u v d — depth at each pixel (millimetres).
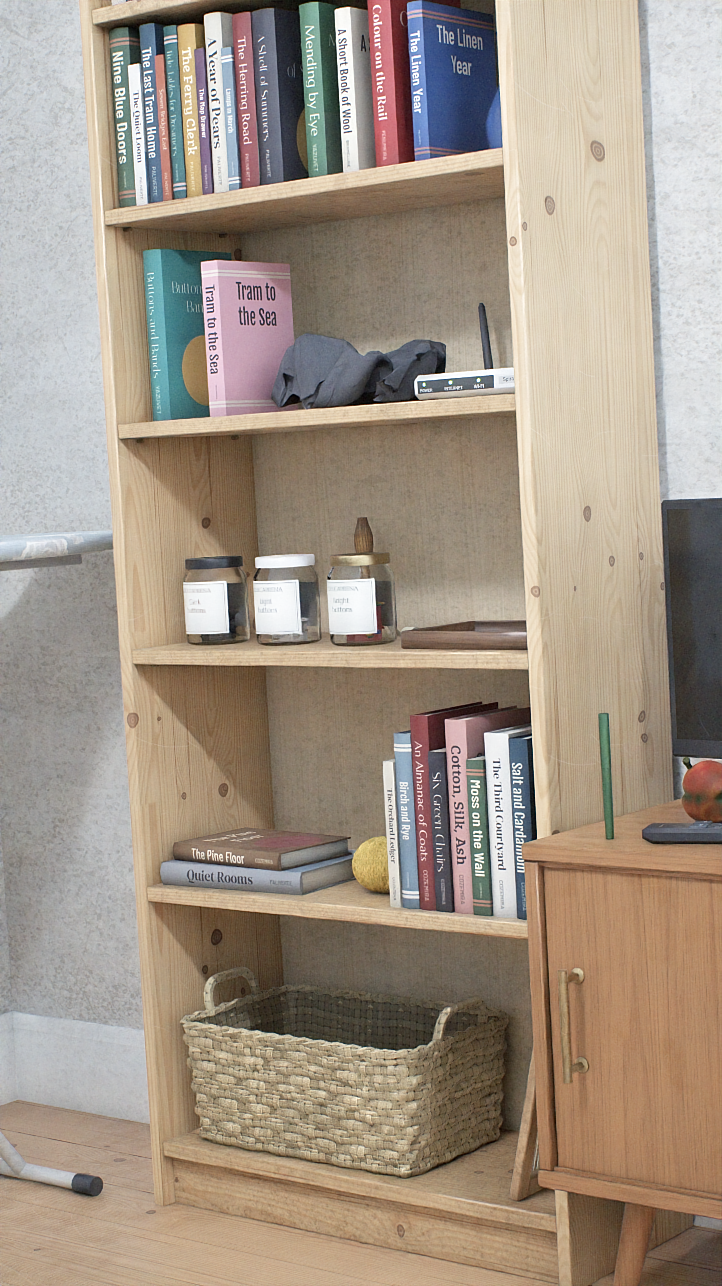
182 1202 3141
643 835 2511
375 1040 3196
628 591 2811
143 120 3004
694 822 2518
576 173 2718
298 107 2893
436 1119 2934
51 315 3537
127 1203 3160
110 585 3512
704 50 2798
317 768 3249
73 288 3503
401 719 3147
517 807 2731
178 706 3152
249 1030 3219
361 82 2810
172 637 3143
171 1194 3145
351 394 2896
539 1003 2567
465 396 2811
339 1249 2926
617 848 2494
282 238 3199
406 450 3099
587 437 2739
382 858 2927
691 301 2841
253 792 3274
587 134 2736
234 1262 2899
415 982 3175
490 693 3050
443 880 2810
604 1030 2526
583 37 2729
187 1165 3128
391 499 3123
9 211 3574
